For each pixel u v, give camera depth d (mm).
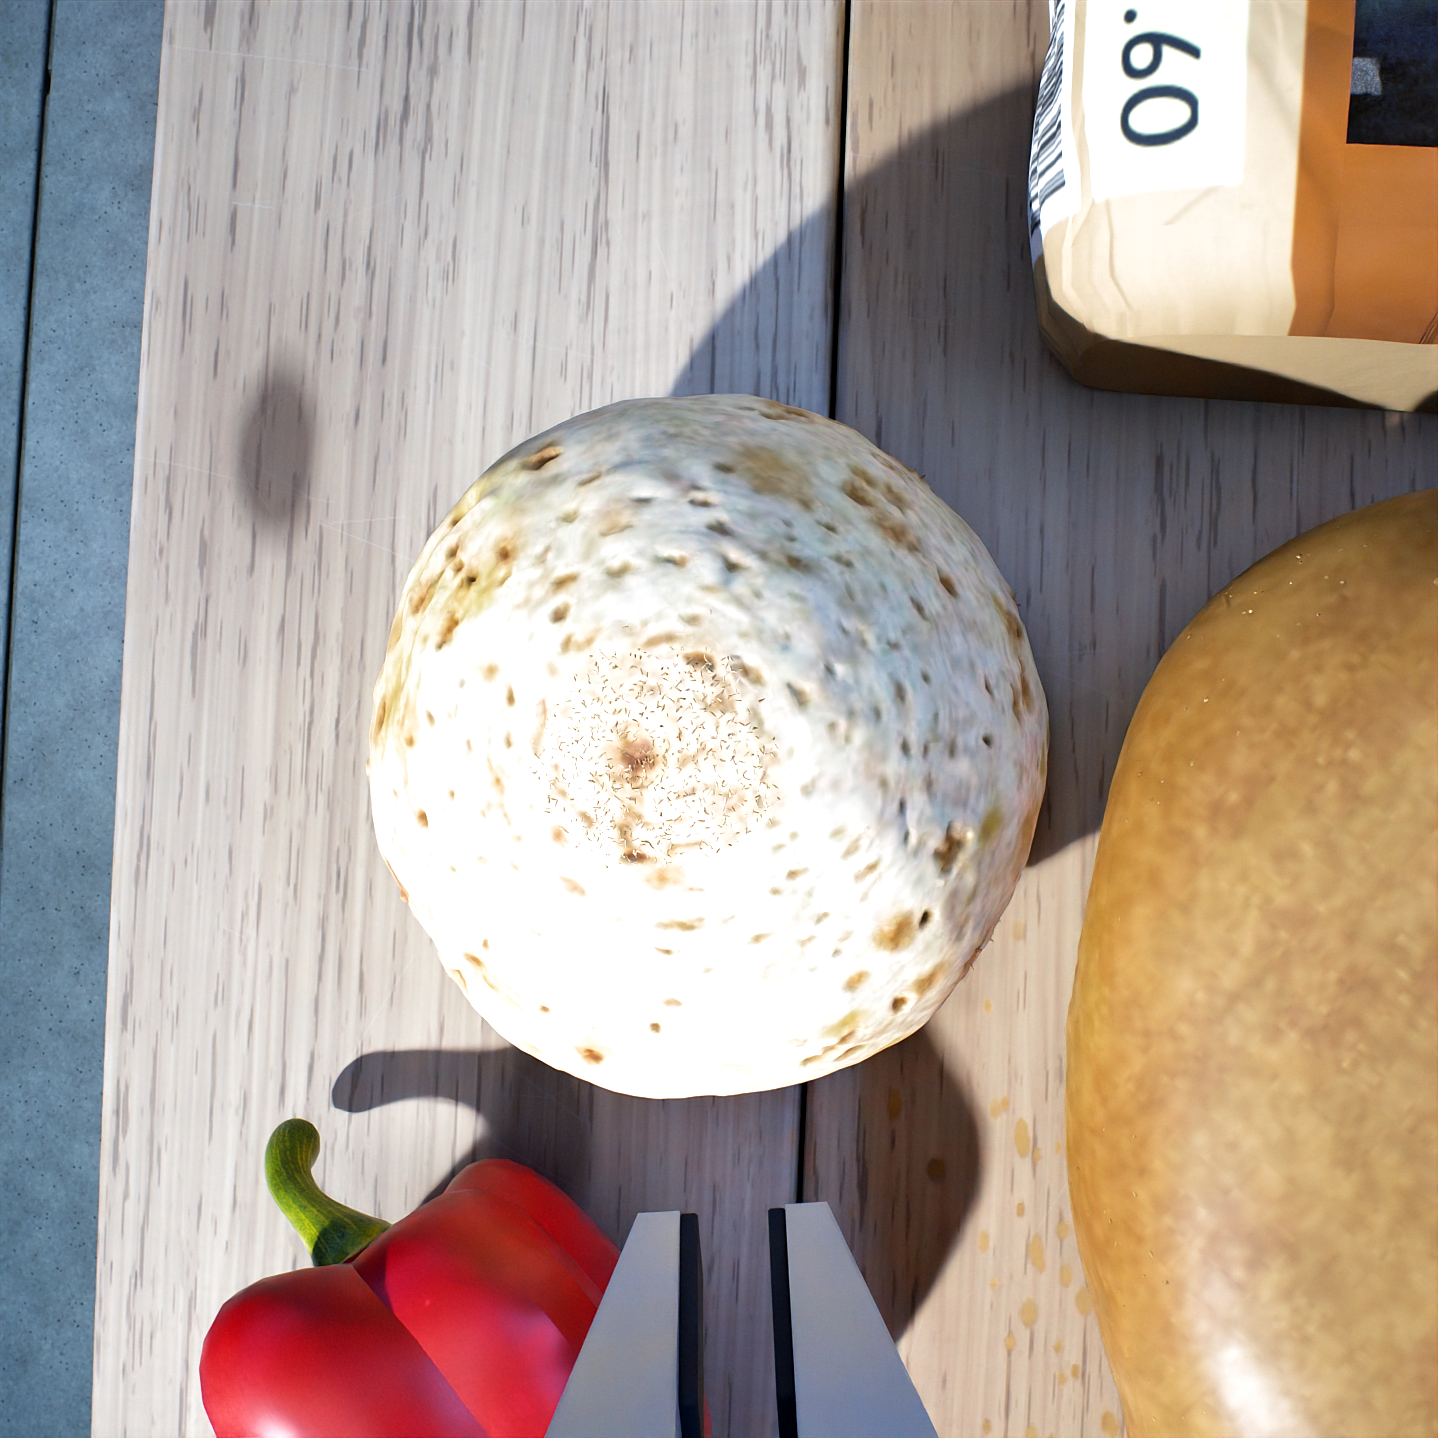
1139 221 355
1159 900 351
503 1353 372
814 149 441
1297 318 362
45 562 1309
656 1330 239
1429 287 347
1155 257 356
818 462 358
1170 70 343
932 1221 430
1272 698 347
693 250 443
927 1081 431
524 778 343
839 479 357
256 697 449
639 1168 437
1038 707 375
